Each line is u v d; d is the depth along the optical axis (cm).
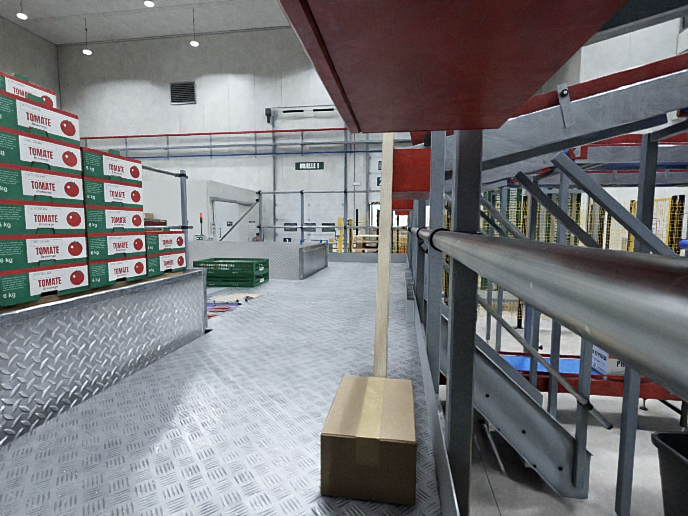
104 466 86.2
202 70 1513.6
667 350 7.6
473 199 63.9
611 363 282.8
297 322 214.9
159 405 115.4
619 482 192.5
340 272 445.1
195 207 1121.4
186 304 184.2
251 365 148.7
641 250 179.3
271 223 1525.6
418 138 148.6
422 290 213.0
